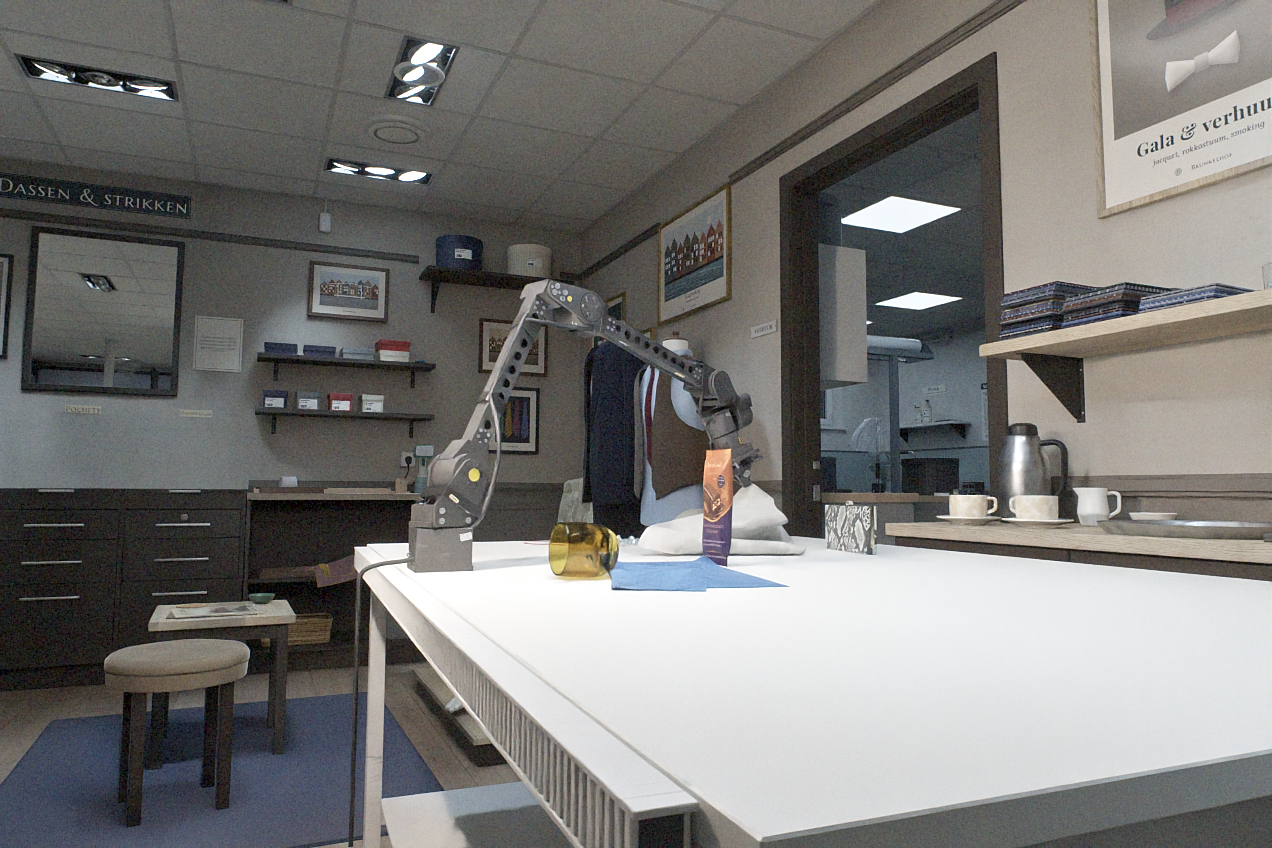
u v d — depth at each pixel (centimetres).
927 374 902.0
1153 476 198.4
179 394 463.2
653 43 324.7
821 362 363.3
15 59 338.2
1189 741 44.0
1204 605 97.0
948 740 44.1
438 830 175.1
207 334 470.5
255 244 483.8
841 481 940.4
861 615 88.2
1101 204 212.4
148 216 463.2
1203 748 42.8
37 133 409.4
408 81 354.7
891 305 782.3
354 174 461.0
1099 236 214.9
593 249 545.4
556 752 45.9
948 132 403.7
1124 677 59.2
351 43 325.5
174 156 437.7
